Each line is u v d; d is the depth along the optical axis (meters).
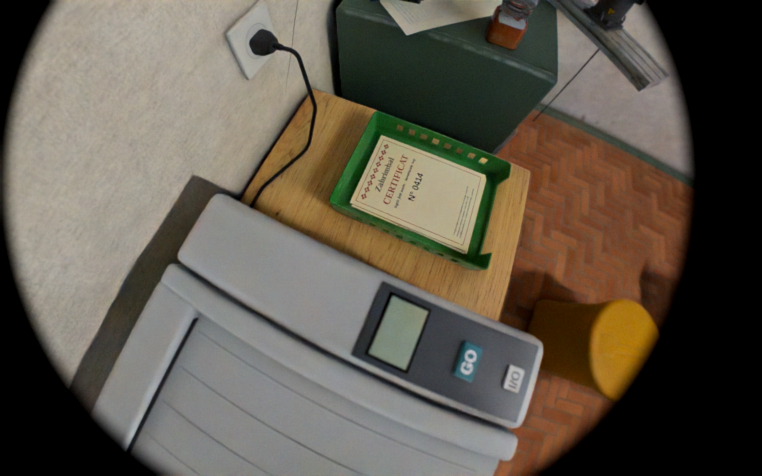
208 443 0.184
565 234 1.196
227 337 0.223
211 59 0.301
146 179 0.278
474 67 0.448
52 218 0.186
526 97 0.445
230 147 0.408
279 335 0.210
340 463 0.179
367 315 0.214
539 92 0.422
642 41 0.922
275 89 0.461
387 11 0.461
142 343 0.203
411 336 0.204
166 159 0.297
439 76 0.504
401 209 0.438
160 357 0.199
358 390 0.190
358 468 0.177
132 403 0.181
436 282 0.402
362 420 0.194
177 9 0.229
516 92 0.448
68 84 0.166
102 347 0.277
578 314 0.806
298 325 0.212
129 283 0.299
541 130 1.449
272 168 0.490
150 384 0.190
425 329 0.206
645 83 0.363
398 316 0.211
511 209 0.445
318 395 0.203
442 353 0.198
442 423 0.177
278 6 0.371
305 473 0.176
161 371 0.196
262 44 0.331
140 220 0.289
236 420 0.194
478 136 0.599
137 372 0.193
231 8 0.293
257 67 0.373
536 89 0.421
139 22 0.201
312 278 0.227
